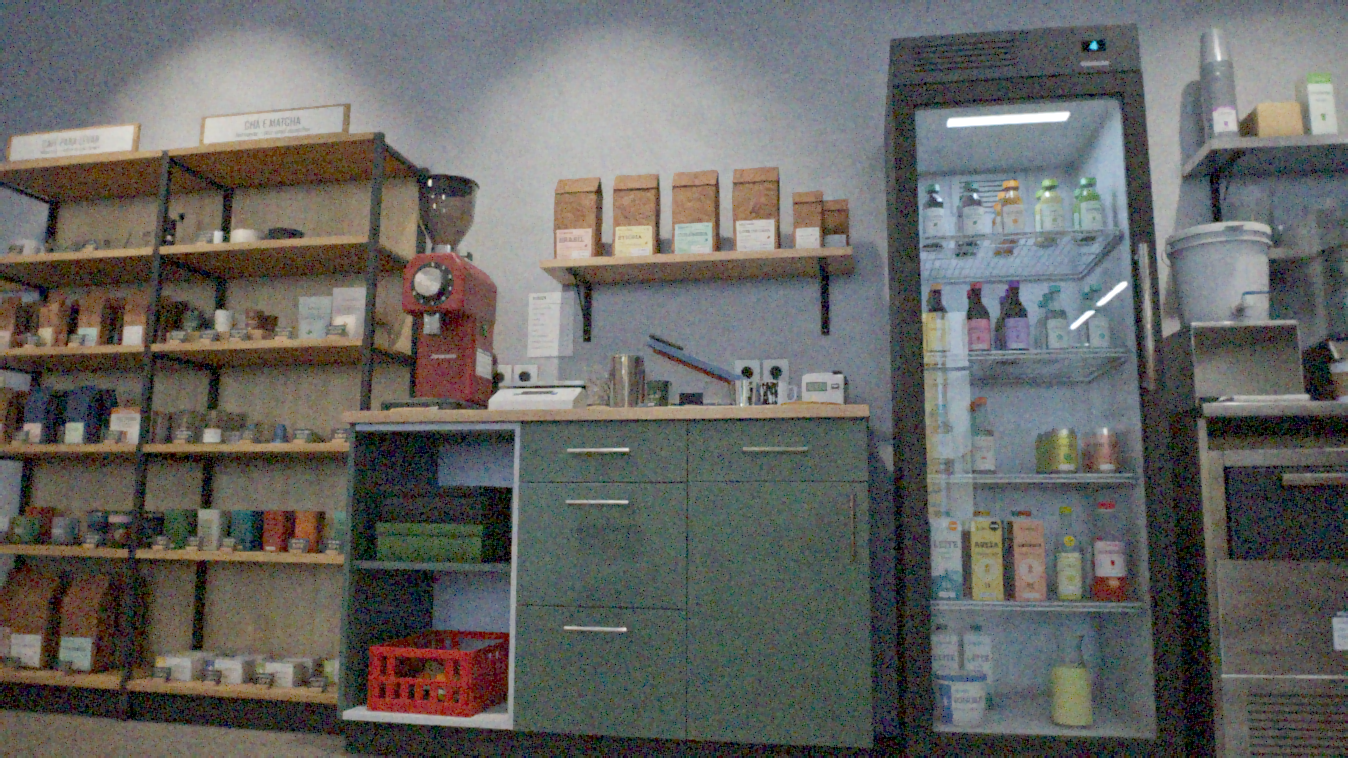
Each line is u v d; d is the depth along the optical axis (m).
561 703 2.397
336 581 3.156
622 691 2.373
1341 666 2.036
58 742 2.576
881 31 3.088
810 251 2.784
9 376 3.528
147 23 3.635
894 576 2.848
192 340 3.041
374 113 3.390
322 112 3.015
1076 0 2.985
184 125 3.535
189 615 3.238
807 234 2.840
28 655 3.020
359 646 2.613
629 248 2.959
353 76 3.428
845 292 2.993
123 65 3.628
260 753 2.525
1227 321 2.303
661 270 2.961
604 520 2.441
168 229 3.208
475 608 3.056
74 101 3.649
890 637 2.826
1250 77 2.855
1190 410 2.184
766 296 3.037
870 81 3.072
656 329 3.088
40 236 3.590
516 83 3.303
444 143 3.321
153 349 3.004
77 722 2.821
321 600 3.156
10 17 3.772
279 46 3.505
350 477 2.606
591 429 2.481
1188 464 2.203
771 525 2.363
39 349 3.086
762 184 2.911
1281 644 2.065
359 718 2.507
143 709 2.887
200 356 3.105
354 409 3.229
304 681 2.940
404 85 3.383
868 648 2.280
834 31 3.117
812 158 3.072
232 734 2.728
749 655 2.329
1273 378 2.379
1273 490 2.097
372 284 2.896
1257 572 2.094
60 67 3.686
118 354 3.072
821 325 2.984
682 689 2.347
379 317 3.259
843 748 2.323
